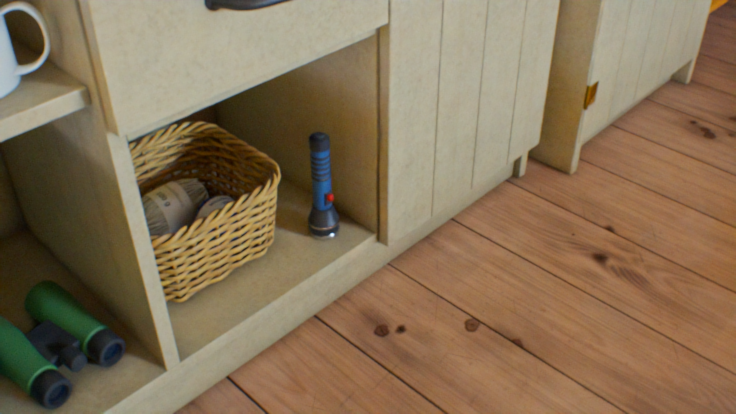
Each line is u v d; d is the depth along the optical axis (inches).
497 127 42.68
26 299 33.02
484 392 34.81
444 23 34.60
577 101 46.74
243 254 36.24
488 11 36.96
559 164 50.03
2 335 30.69
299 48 28.29
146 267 28.14
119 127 23.71
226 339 33.58
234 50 25.95
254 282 36.15
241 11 25.46
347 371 35.94
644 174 49.87
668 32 52.30
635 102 57.55
